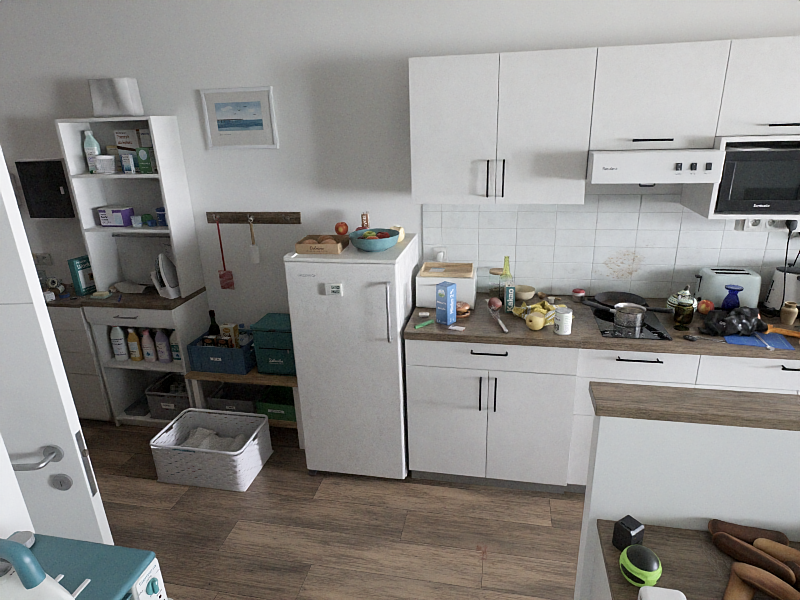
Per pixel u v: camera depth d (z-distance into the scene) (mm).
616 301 2671
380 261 2311
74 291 3302
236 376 3002
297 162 2867
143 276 3318
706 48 2040
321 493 2693
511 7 2410
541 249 2757
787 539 1267
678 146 2176
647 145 2198
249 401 3089
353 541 2380
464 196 2424
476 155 2350
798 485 1258
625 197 2586
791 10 2208
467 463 2607
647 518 1373
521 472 2562
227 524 2506
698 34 2302
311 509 2584
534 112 2242
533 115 2247
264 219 3007
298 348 2553
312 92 2722
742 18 2251
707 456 1279
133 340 3177
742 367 2190
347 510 2570
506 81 2222
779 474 1258
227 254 3152
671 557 1270
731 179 2127
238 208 3033
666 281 2686
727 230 2546
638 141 2169
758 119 2086
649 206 2578
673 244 2617
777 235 2508
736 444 1254
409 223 2859
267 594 2127
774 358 2112
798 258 2525
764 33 2254
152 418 3301
